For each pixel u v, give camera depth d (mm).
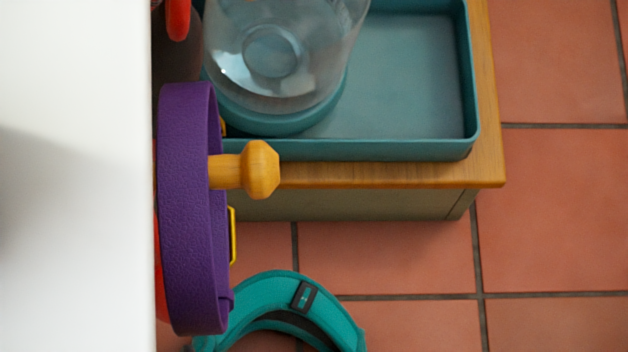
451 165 1521
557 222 1657
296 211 1583
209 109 701
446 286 1612
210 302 631
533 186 1669
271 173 622
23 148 465
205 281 625
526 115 1700
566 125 1705
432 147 1477
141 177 467
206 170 623
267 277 1485
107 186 465
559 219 1659
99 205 462
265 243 1602
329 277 1597
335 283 1596
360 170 1506
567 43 1743
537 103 1708
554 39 1742
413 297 1604
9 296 447
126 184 466
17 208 458
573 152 1691
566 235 1653
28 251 453
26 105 471
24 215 457
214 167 624
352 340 1503
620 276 1643
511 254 1635
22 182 461
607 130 1708
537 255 1639
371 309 1591
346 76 1471
